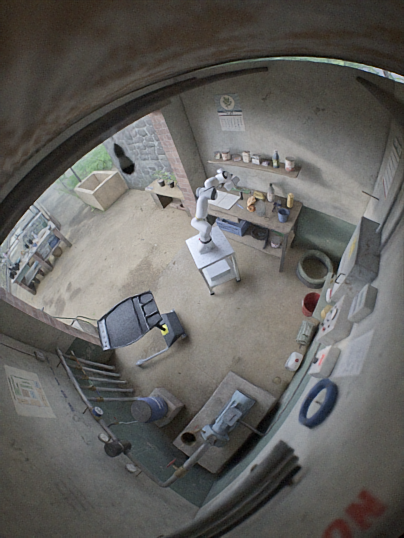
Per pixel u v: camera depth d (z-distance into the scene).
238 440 1.256
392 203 0.639
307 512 0.140
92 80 0.264
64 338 1.774
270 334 2.121
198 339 2.346
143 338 2.553
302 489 0.256
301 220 2.215
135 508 0.483
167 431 1.759
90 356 2.182
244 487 0.343
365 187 1.269
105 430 1.063
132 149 3.506
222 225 2.714
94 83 0.331
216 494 0.769
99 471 0.675
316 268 2.372
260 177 2.111
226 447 1.240
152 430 1.673
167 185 3.536
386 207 0.804
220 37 0.254
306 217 2.120
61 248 4.693
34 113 0.218
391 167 0.727
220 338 2.277
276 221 1.937
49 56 0.075
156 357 2.351
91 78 0.253
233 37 0.272
